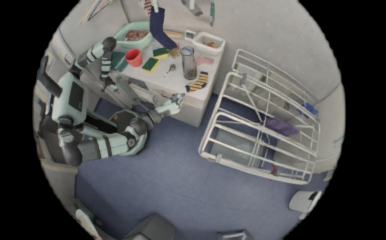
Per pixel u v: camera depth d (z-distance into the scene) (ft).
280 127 2.334
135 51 2.519
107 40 1.630
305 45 1.497
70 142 0.826
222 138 5.019
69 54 1.579
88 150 0.972
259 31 2.032
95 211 3.784
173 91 2.547
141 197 4.321
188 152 4.900
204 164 4.747
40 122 5.329
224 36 2.635
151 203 4.248
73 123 1.660
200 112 3.265
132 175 4.614
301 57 1.868
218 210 4.112
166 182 4.549
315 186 3.624
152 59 2.590
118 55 2.735
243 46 2.660
